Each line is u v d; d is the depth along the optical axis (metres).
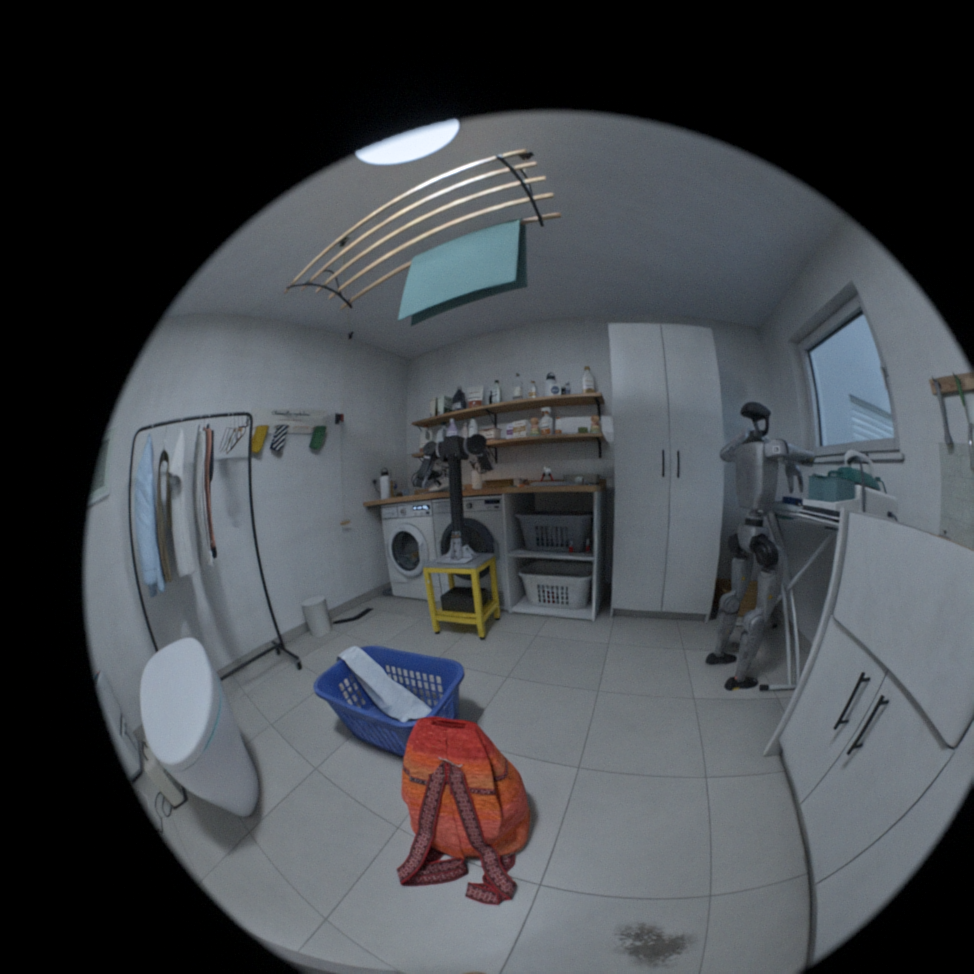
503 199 0.496
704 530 1.671
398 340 1.890
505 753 0.931
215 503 0.898
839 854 0.176
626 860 0.512
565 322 1.906
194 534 0.765
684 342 1.324
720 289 1.108
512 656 1.581
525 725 1.076
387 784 0.725
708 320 1.565
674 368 1.408
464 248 0.569
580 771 0.850
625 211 0.572
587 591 2.086
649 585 1.874
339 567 2.051
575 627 1.908
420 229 0.607
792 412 1.383
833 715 0.463
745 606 1.866
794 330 0.971
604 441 2.175
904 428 0.408
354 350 1.659
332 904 0.224
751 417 0.933
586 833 0.615
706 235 0.606
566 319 1.893
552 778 0.824
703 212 0.419
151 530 0.300
